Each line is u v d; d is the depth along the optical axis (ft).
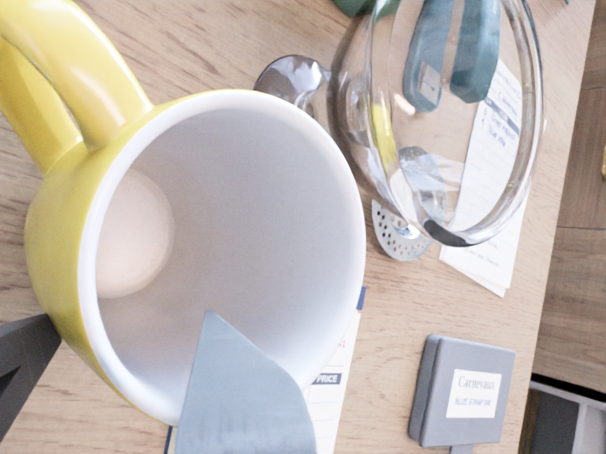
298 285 0.576
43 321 0.442
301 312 0.555
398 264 1.125
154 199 0.723
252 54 0.843
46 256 0.402
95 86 0.364
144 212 0.714
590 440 4.514
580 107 4.824
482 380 1.284
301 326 0.542
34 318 0.437
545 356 4.500
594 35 4.903
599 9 4.931
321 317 0.532
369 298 1.069
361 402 1.073
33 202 0.494
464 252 1.284
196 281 0.691
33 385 0.431
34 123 0.513
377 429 1.112
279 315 0.573
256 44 0.847
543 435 5.613
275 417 0.243
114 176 0.354
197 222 0.714
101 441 0.718
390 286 1.112
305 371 0.491
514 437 1.535
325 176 0.517
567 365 4.353
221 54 0.805
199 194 0.692
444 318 1.255
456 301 1.285
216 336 0.379
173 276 0.715
